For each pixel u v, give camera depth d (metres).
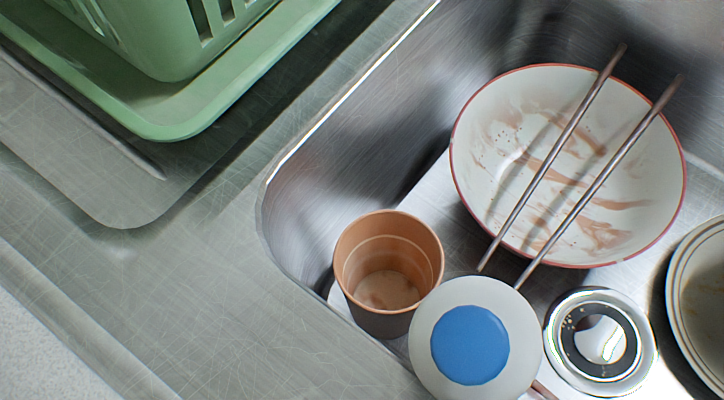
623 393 0.519
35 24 0.436
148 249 0.367
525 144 0.595
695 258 0.555
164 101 0.410
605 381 0.525
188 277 0.360
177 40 0.370
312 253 0.504
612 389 0.521
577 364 0.530
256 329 0.347
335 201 0.488
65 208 0.380
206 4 0.371
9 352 0.345
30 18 0.439
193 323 0.349
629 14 0.550
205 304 0.353
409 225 0.486
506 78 0.558
